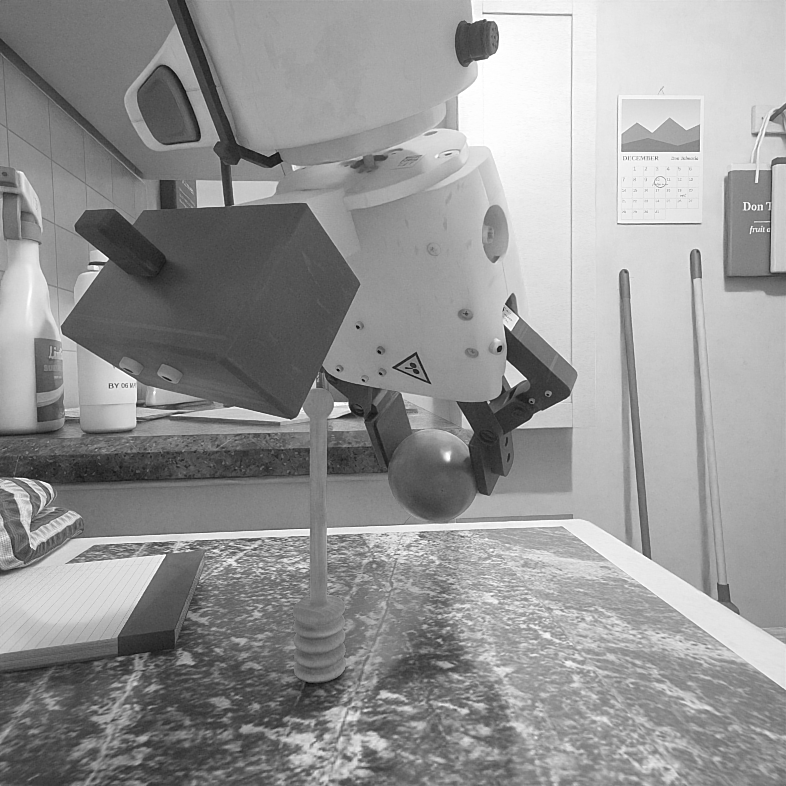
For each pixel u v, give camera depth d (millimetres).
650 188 1633
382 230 181
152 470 475
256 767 151
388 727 166
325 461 195
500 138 1438
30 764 155
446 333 200
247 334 112
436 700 180
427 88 148
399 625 233
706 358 1602
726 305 1668
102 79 776
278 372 122
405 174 170
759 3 1645
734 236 1608
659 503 1673
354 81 141
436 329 201
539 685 187
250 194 1554
